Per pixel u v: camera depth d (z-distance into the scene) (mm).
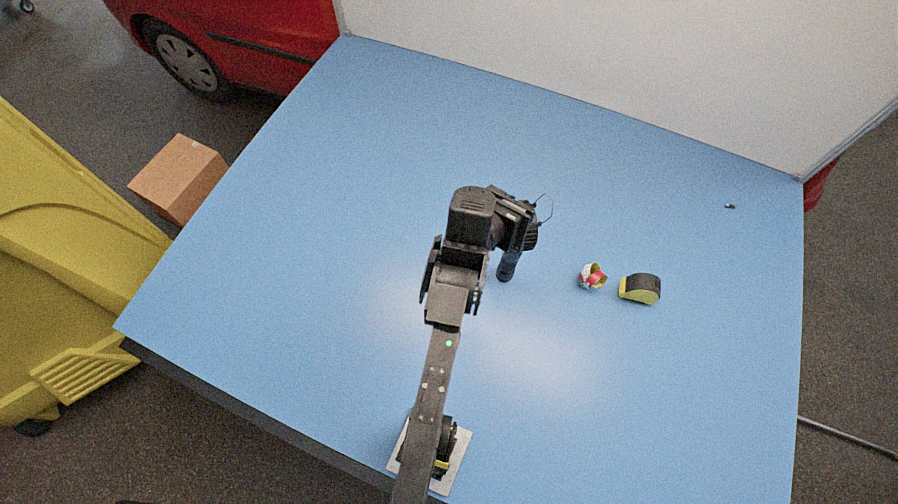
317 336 960
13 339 1111
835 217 2074
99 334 1332
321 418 880
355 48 1402
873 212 2093
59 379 1330
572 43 1142
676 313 990
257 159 1186
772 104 1035
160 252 1763
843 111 963
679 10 943
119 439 1566
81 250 1140
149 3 1735
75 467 1513
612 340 961
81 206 1238
